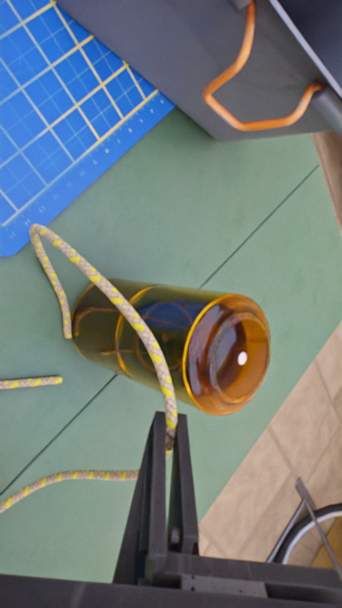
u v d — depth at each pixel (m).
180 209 0.349
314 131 0.290
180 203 0.348
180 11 0.231
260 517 1.780
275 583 0.119
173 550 0.144
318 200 0.471
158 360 0.178
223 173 0.375
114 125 0.299
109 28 0.265
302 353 0.486
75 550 0.322
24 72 0.257
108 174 0.304
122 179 0.311
